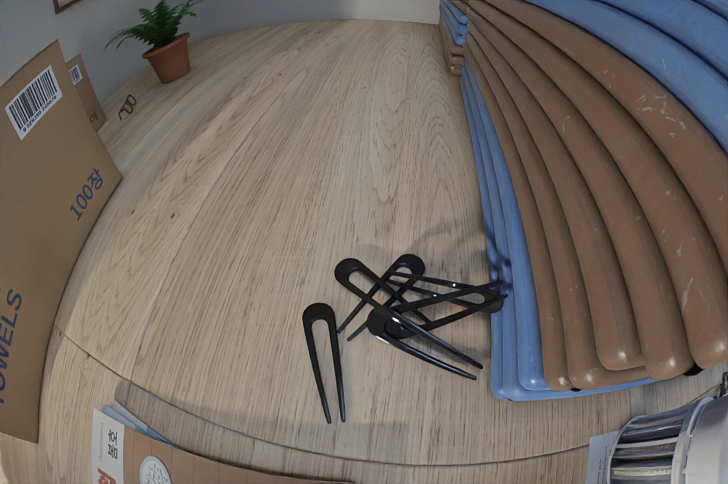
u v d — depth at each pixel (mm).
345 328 240
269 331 235
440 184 345
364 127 417
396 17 925
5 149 97
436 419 194
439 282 230
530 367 150
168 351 213
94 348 198
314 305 247
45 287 191
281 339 231
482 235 300
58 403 140
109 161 320
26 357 127
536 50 171
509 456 169
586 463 151
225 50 764
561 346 132
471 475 163
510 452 171
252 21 943
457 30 474
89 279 248
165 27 499
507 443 177
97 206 305
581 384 104
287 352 225
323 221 308
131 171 375
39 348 158
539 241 177
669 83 58
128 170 378
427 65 594
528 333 164
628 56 81
